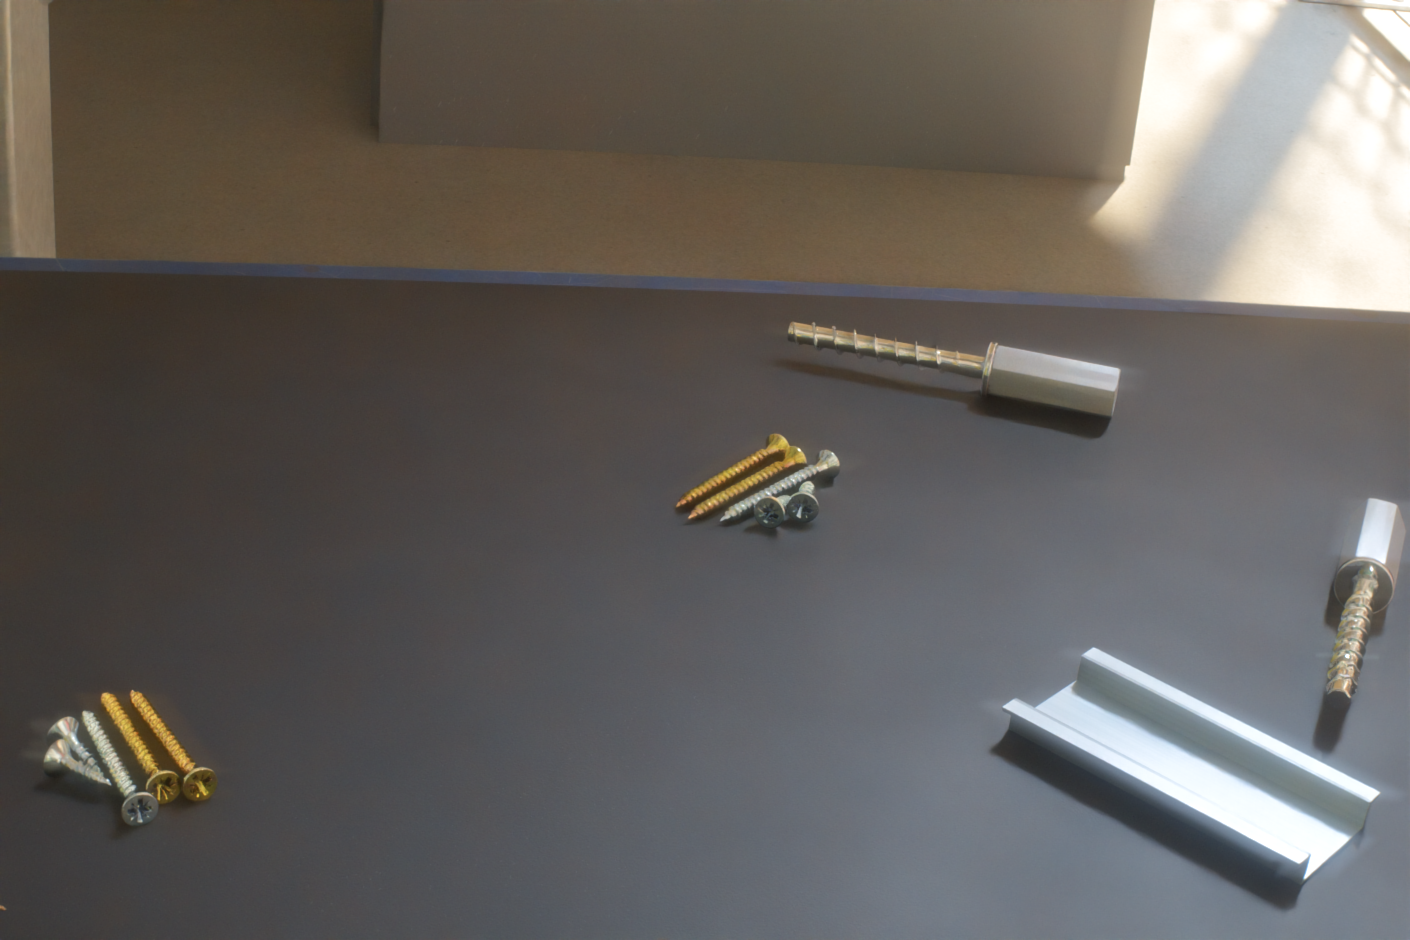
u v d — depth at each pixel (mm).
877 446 626
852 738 510
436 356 653
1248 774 505
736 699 519
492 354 657
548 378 646
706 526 583
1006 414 648
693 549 573
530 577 557
